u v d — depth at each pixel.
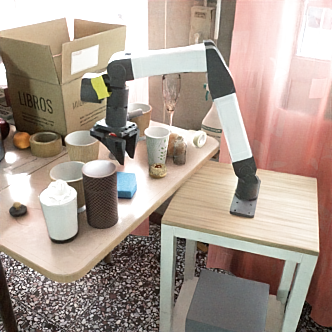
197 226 1.058
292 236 1.028
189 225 1.063
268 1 1.257
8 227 0.976
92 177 0.903
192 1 1.526
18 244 0.924
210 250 1.793
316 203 1.158
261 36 1.313
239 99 1.427
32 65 1.242
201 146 1.368
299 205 1.148
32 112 1.357
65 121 1.291
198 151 1.339
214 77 0.950
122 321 1.624
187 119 1.779
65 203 0.873
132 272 1.863
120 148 1.046
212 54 0.922
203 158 1.299
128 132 1.033
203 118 1.732
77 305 1.691
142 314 1.656
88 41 1.255
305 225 1.069
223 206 1.138
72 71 1.246
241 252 1.744
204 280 1.496
